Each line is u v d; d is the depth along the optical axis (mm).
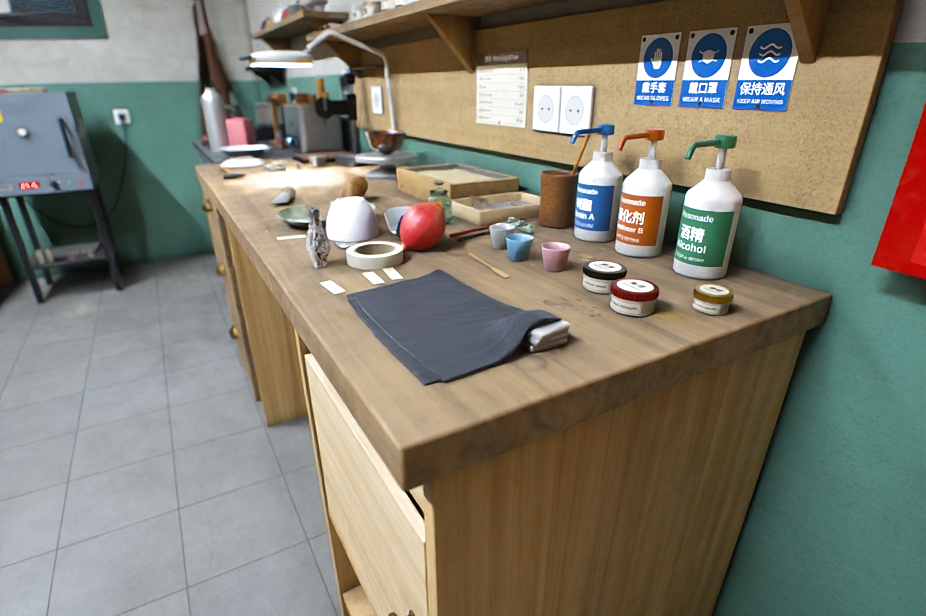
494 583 524
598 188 825
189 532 1389
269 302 1658
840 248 637
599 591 655
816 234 658
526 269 739
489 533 487
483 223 967
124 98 3155
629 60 826
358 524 761
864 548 689
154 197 3440
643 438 564
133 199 3383
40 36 2843
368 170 1610
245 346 1695
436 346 513
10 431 1796
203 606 1189
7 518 1428
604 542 611
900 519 642
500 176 1182
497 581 526
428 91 1424
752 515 836
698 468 664
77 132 2617
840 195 607
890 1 521
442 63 1327
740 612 899
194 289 3069
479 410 420
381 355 506
